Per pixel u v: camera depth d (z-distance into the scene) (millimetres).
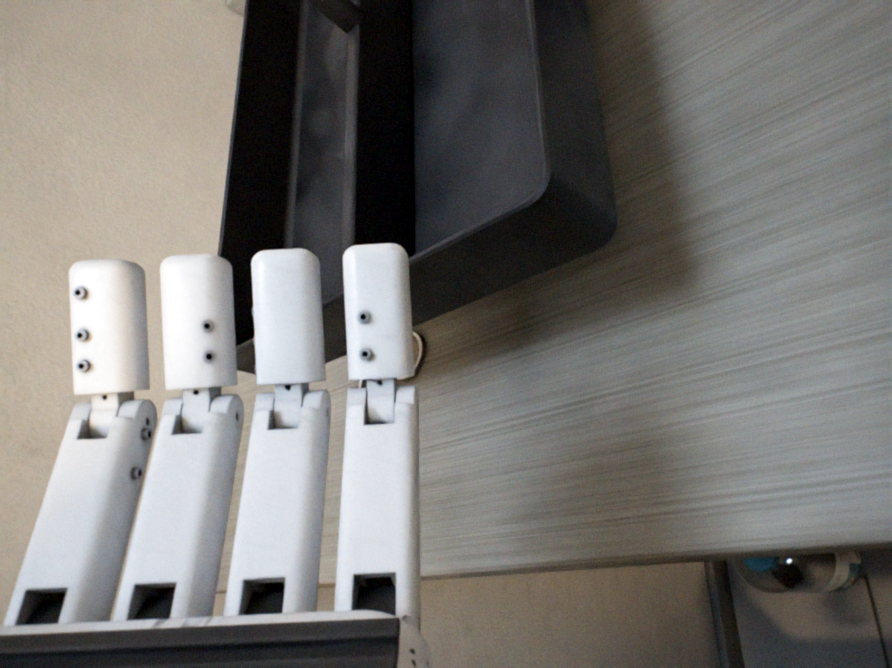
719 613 993
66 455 137
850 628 924
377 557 122
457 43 289
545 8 210
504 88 260
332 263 314
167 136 541
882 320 207
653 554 239
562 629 733
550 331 297
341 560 123
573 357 285
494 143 256
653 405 254
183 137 552
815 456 211
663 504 241
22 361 418
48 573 123
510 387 305
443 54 294
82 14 516
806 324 223
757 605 1012
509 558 282
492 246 204
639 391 259
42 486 407
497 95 262
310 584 124
